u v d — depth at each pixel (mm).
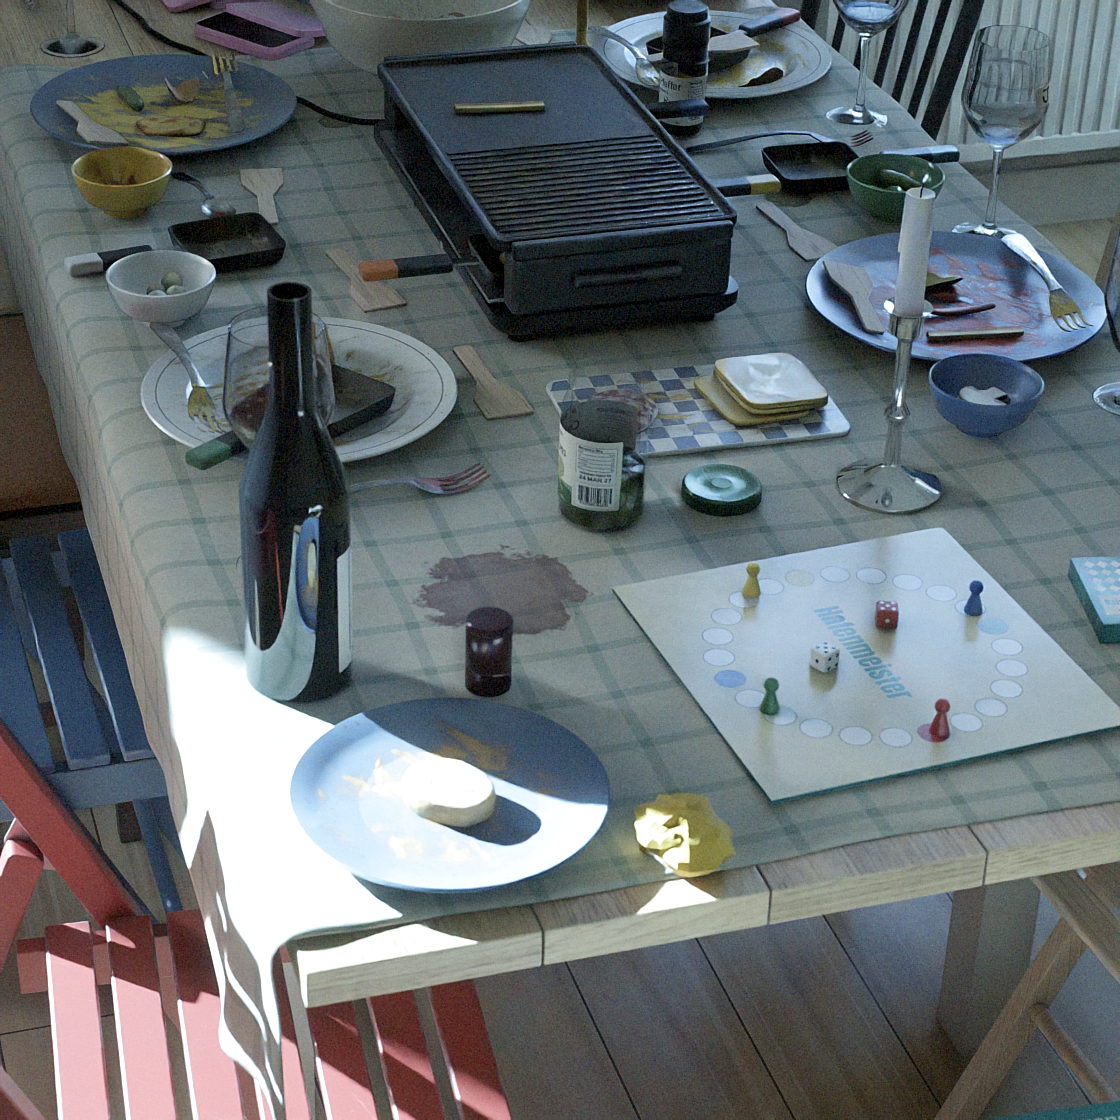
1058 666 1864
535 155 2392
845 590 1942
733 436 2138
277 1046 1635
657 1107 2546
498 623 1797
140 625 2040
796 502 2059
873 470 2072
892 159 2553
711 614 1909
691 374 2229
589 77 2568
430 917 1614
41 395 2764
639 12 3005
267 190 2534
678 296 2288
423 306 2336
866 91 2802
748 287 2389
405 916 1612
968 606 1917
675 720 1800
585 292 2257
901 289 1984
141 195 2446
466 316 2322
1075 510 2061
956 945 2595
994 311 2343
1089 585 1934
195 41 2885
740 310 2348
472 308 2336
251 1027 1734
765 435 2141
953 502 2066
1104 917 2110
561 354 2264
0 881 2036
